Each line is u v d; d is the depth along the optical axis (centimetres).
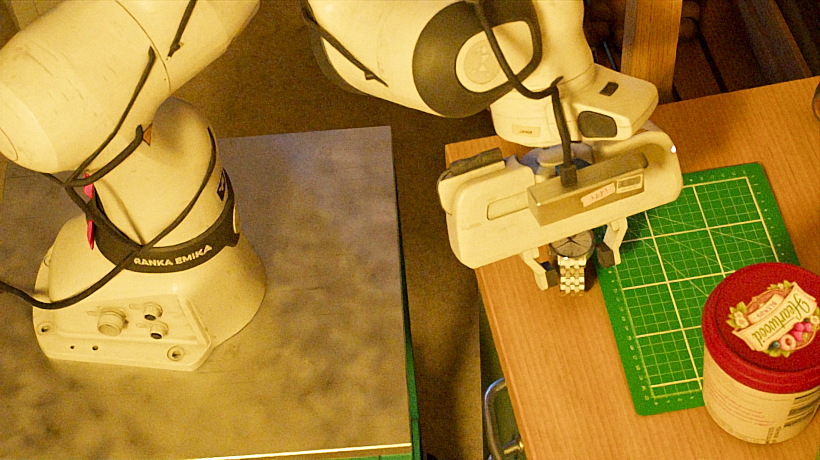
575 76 117.2
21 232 150.0
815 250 132.5
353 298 143.2
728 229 133.9
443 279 236.8
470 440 219.1
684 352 126.3
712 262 131.8
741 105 143.2
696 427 122.3
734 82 182.4
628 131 115.9
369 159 153.7
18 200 152.6
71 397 137.9
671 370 125.3
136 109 115.2
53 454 134.4
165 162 121.7
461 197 121.4
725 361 113.1
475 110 112.4
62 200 152.3
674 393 123.9
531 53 112.6
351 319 141.8
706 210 135.3
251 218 149.7
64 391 138.4
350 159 153.8
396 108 259.3
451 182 121.9
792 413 116.2
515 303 130.5
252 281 141.7
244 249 139.9
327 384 137.6
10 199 152.7
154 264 131.6
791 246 132.5
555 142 120.2
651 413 122.9
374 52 113.0
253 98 262.3
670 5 138.6
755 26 181.7
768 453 120.5
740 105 143.2
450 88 109.7
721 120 142.1
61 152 112.2
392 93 114.0
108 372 139.4
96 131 113.1
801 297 115.7
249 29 272.7
